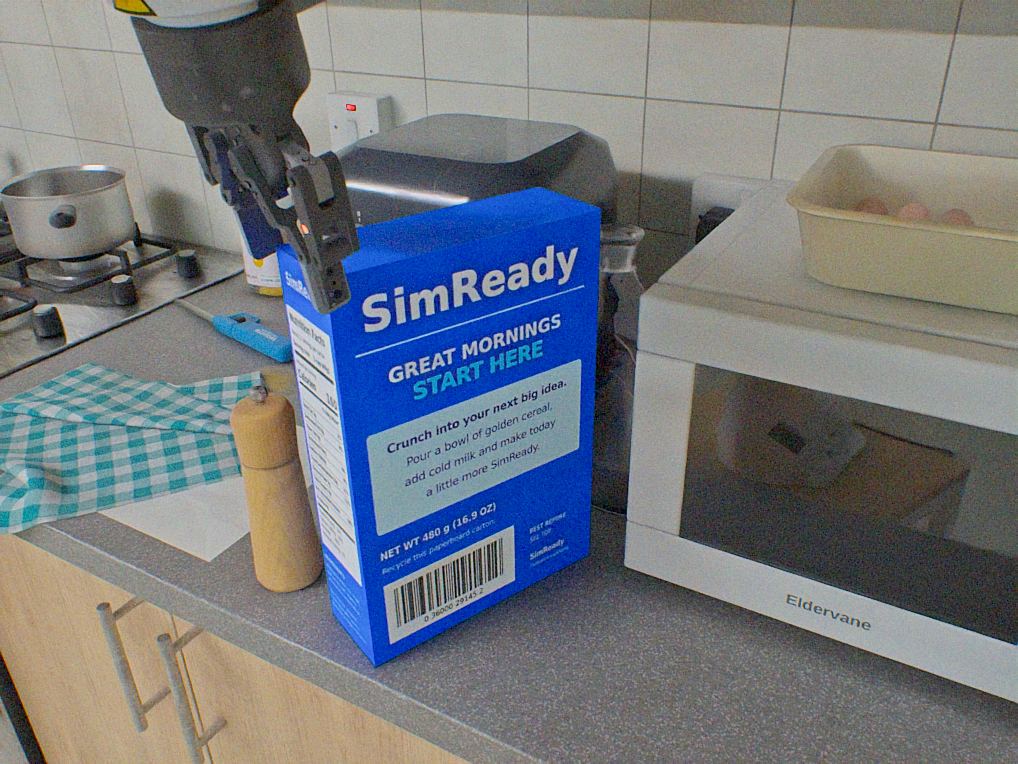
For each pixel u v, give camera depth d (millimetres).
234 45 389
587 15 969
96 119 1468
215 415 962
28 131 1578
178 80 399
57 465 879
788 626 674
